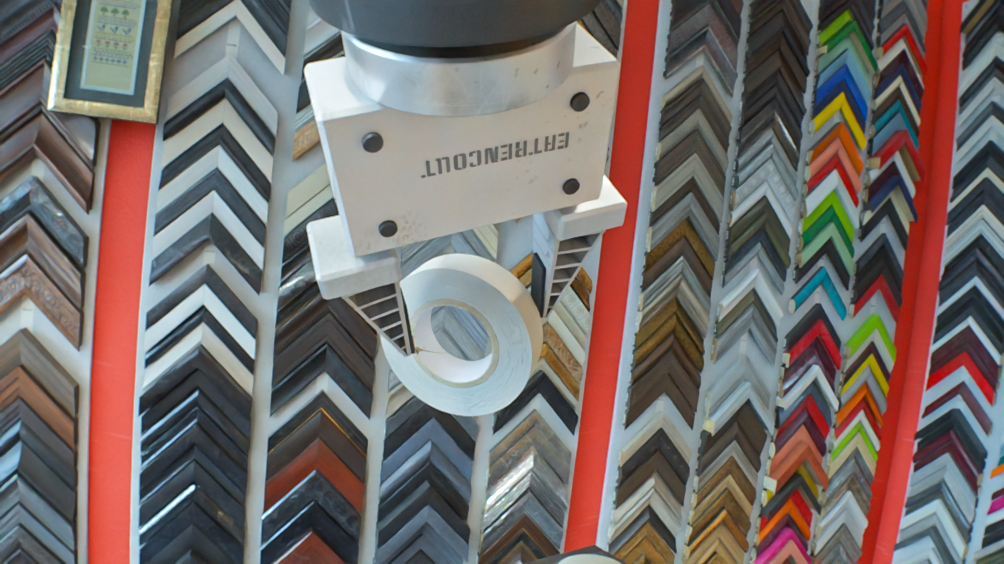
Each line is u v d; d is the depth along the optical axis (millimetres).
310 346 1261
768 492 1717
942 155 1847
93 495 1172
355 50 148
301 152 1222
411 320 262
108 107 1058
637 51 1490
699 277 1573
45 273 1089
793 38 1615
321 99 157
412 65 140
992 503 1583
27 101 1041
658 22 1495
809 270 1694
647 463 1565
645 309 1516
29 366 1087
